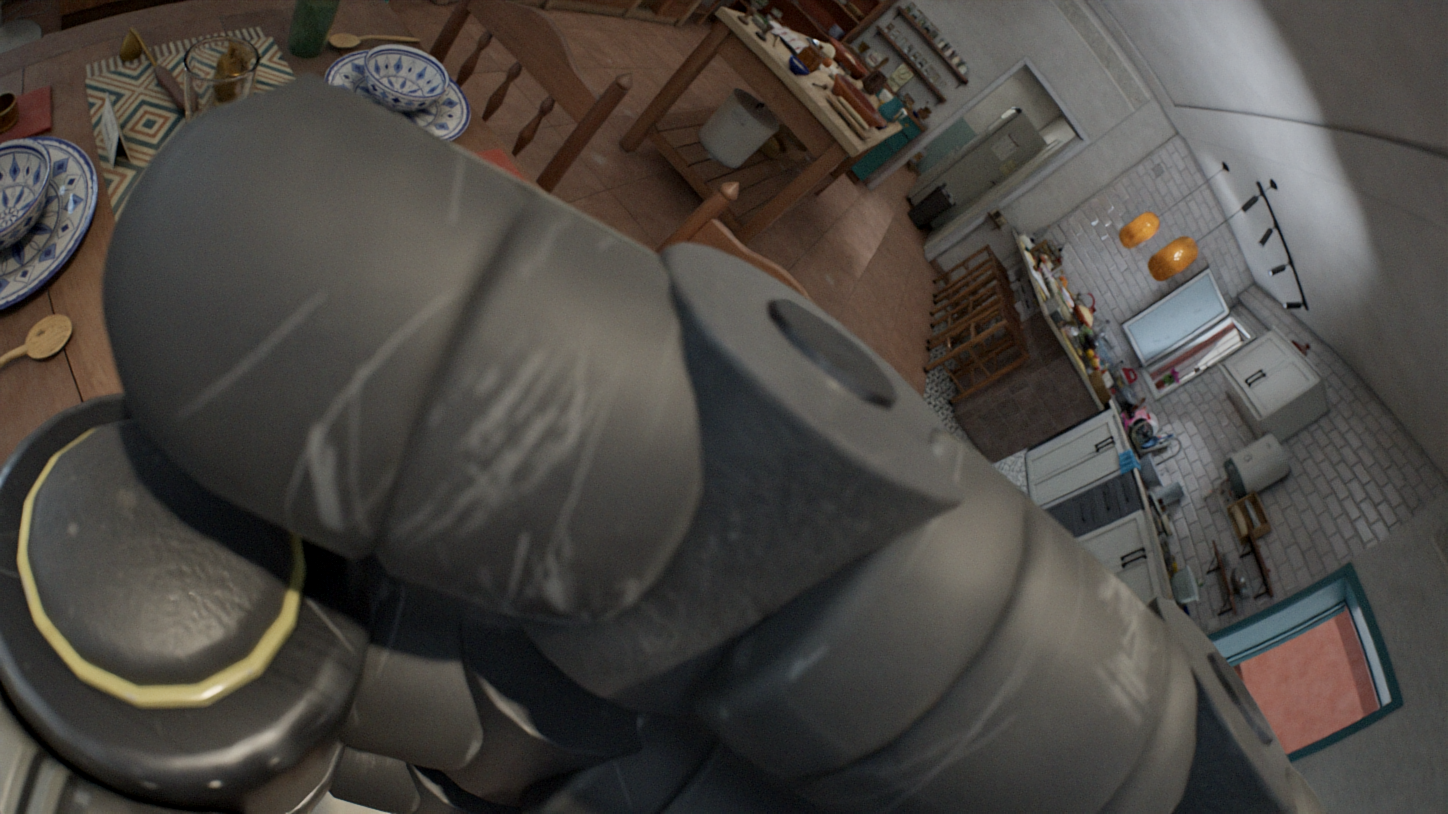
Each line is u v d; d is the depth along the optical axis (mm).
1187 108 3000
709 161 2507
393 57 627
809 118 2041
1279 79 1535
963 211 5623
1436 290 861
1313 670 2895
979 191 5745
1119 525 2815
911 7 4176
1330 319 2213
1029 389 3145
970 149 5576
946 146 7572
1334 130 1258
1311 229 2011
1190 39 2240
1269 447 2303
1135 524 2711
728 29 1975
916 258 4982
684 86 2194
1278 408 2350
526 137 860
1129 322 4437
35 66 211
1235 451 2771
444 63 1879
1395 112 759
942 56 4149
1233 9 1547
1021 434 3298
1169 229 3954
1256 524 2150
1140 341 4455
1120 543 2703
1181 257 2768
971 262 5073
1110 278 4441
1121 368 4544
